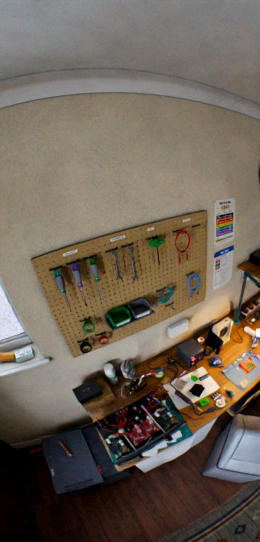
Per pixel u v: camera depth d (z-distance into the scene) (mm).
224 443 797
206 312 1469
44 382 1055
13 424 1082
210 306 1463
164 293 1094
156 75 605
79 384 1186
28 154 622
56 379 1086
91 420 1437
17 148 591
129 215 913
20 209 693
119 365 1270
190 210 1051
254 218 1345
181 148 886
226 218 1198
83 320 980
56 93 549
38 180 683
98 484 813
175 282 1169
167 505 774
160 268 1076
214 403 968
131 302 1058
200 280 1259
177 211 1017
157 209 963
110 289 989
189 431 841
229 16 190
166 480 978
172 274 1130
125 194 865
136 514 727
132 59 462
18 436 1158
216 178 1049
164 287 1141
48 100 555
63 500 816
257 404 1410
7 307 987
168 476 1008
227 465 642
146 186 892
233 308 1656
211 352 1293
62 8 164
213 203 1106
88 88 588
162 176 906
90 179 774
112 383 1197
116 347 1190
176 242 1059
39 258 781
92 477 823
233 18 194
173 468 1068
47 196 724
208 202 1086
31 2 120
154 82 655
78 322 978
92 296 959
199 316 1445
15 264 762
